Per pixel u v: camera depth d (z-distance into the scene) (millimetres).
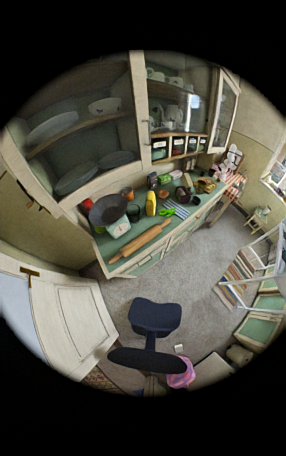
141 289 1110
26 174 113
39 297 271
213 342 515
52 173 319
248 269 1003
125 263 503
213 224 1552
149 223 631
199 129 434
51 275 481
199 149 497
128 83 119
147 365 232
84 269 1238
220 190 790
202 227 1540
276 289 386
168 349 582
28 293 213
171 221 628
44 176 236
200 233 1483
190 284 1086
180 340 648
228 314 717
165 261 1299
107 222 461
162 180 809
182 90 171
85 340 336
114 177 326
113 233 513
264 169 763
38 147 114
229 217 1604
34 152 114
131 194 713
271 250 944
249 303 691
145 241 520
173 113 363
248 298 745
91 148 398
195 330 703
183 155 462
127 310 950
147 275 1211
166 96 269
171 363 228
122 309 957
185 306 929
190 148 465
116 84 137
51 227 538
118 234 551
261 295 597
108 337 567
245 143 815
